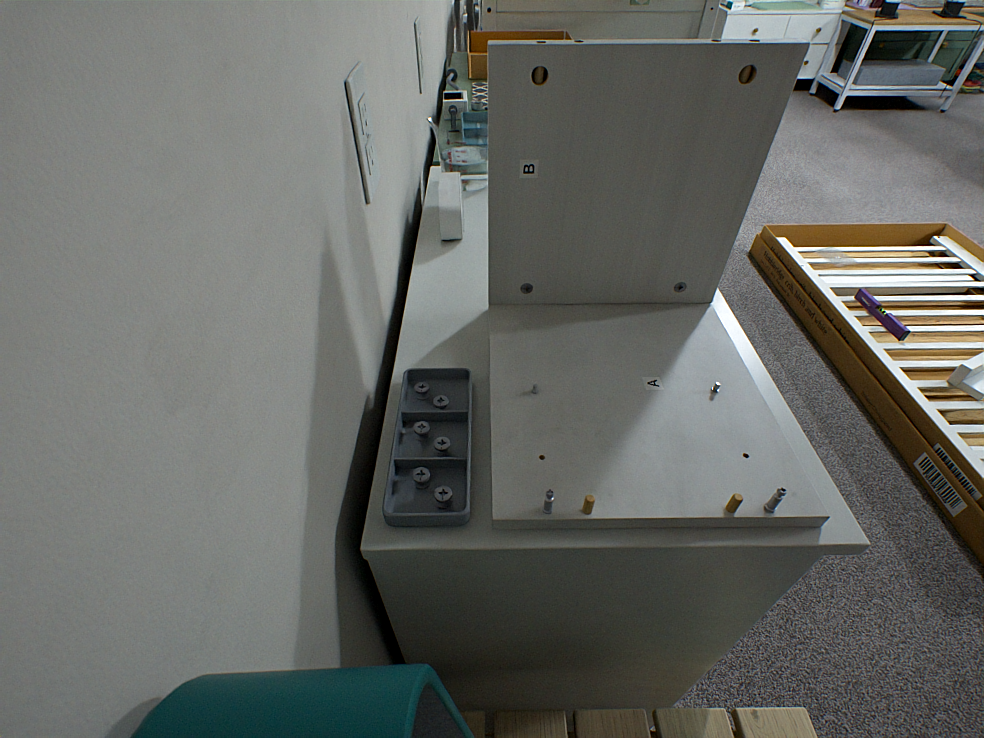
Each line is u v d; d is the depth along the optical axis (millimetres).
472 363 550
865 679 987
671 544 398
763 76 434
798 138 3126
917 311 1694
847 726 932
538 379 509
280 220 296
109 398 161
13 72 129
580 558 421
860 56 3250
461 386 520
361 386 486
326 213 383
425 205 826
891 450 1389
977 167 2793
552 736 553
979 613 1077
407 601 480
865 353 1511
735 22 3479
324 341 376
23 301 131
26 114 133
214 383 223
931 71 3362
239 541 244
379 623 560
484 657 598
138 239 175
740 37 3540
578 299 596
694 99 446
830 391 1552
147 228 179
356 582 462
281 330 296
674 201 512
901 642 1036
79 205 149
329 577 383
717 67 429
